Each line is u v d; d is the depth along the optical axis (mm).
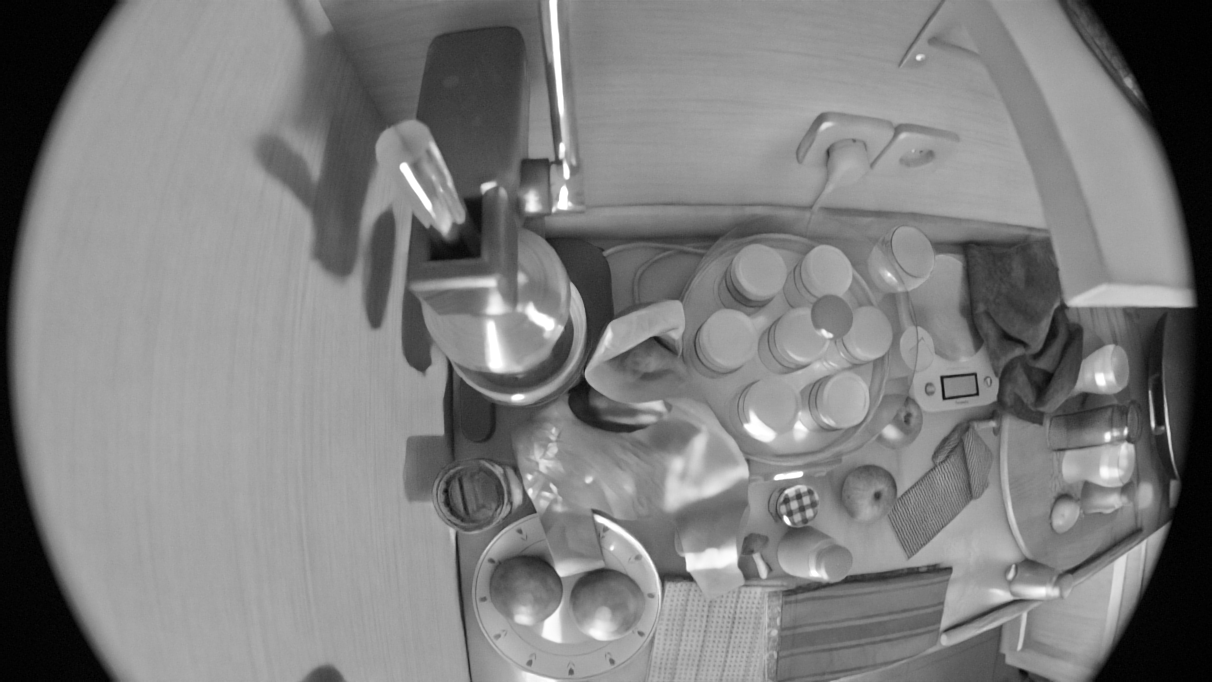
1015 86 114
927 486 592
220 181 188
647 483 530
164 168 146
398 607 376
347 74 314
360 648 292
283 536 231
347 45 299
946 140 408
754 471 536
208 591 158
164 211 150
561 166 259
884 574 564
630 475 518
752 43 330
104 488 111
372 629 318
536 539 569
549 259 341
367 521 346
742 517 517
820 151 451
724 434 494
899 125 413
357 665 281
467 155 252
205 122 169
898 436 546
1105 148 101
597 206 593
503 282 249
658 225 616
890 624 547
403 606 387
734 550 490
